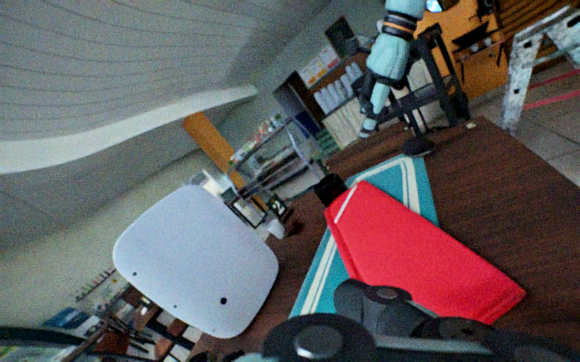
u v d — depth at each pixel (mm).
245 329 356
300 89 5641
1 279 2548
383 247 275
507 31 1694
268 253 445
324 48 3813
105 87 1568
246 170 3796
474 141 392
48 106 1376
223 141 3545
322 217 558
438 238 235
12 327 2496
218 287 330
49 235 2893
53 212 2509
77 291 2913
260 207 3963
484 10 1551
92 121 1767
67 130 1634
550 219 182
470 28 1743
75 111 1539
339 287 104
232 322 330
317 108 5885
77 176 2269
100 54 1308
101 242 3447
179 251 296
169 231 292
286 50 4024
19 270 2635
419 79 2299
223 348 344
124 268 233
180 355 1692
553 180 210
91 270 3177
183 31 1722
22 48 1092
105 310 2920
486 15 1622
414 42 1034
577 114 1068
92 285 3123
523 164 262
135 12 1237
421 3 228
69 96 1406
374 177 554
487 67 1920
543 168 233
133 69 1652
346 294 97
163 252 277
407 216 302
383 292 87
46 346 2365
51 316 2697
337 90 3935
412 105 1332
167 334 1006
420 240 248
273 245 613
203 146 3410
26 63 1142
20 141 1475
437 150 461
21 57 1116
